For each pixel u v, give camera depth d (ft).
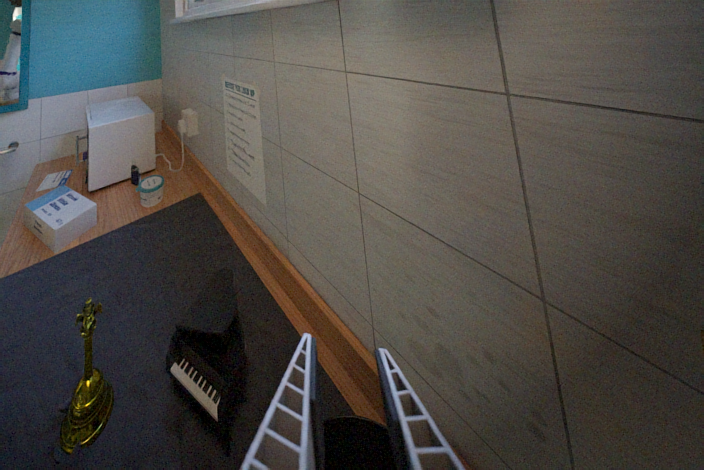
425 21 1.099
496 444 0.904
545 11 0.810
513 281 0.869
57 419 1.245
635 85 0.676
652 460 0.654
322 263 1.580
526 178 0.844
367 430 1.031
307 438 0.236
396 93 1.202
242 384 1.235
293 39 1.810
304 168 1.714
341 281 1.461
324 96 1.570
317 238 1.615
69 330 1.642
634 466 0.676
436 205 1.063
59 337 1.607
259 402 1.277
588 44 0.740
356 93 1.382
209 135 3.069
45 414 1.281
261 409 1.253
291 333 1.554
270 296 1.773
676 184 0.629
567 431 0.770
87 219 2.489
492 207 0.915
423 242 1.103
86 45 4.478
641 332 0.668
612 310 0.705
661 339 0.644
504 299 0.888
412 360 1.140
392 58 1.219
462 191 0.989
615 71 0.702
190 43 3.656
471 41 0.967
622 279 0.692
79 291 1.891
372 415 1.215
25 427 1.243
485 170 0.932
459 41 0.998
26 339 1.608
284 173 1.889
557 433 0.787
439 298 1.053
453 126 1.014
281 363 1.418
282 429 0.254
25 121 3.930
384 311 1.248
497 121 0.905
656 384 0.650
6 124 3.815
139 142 3.387
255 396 1.298
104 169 3.133
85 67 4.429
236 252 2.136
